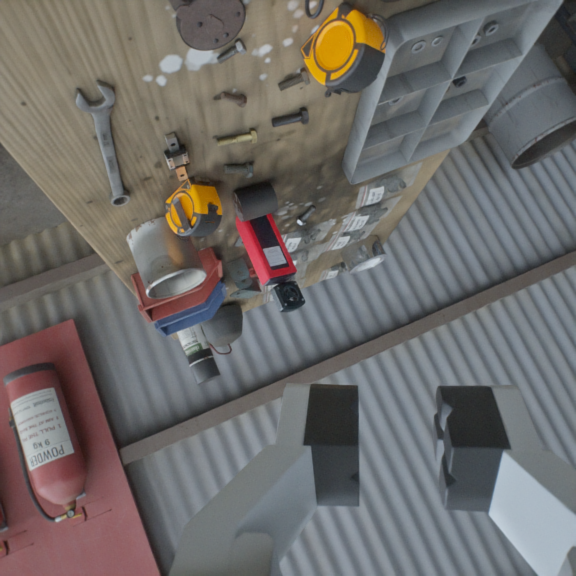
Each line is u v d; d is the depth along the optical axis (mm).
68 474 1639
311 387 94
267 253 824
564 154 2567
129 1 386
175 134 574
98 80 448
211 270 926
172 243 740
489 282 2308
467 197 2436
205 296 1010
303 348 2159
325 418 87
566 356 2251
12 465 1802
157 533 1900
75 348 1943
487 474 82
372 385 2132
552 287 2330
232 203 810
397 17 529
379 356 2177
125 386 2045
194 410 2045
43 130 477
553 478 72
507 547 1993
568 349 2256
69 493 1644
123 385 2042
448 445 83
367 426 2072
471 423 83
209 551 66
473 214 2419
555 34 2480
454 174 2468
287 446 82
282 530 81
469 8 538
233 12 426
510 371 2210
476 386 92
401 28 526
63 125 483
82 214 649
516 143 2063
